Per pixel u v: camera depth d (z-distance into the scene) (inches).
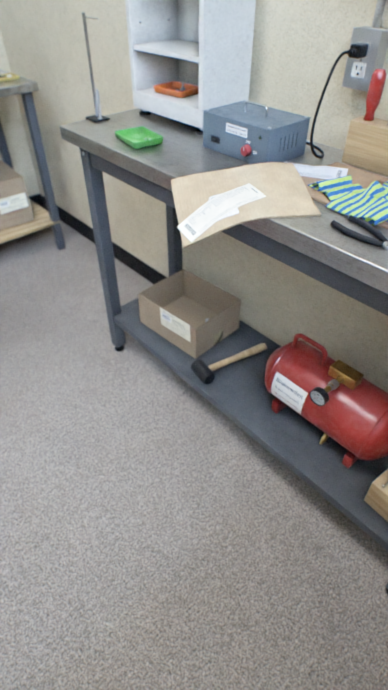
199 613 44.49
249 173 37.29
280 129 39.04
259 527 51.14
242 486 55.09
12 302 84.47
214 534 50.54
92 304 83.90
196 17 49.65
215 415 63.59
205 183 37.19
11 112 99.59
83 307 83.19
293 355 49.37
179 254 71.47
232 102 48.12
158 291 66.83
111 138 47.46
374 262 28.21
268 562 48.20
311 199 34.72
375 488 42.94
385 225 31.65
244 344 63.41
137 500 53.73
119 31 63.48
